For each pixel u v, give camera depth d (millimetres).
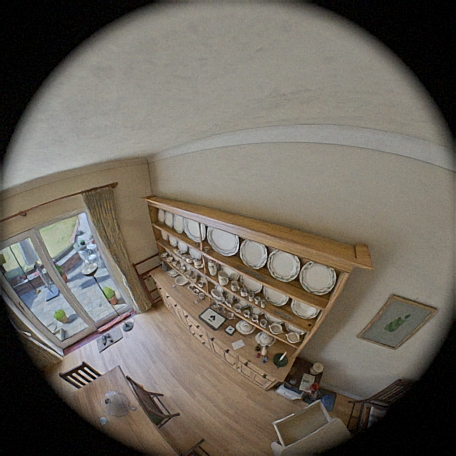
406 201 474
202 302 1968
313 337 1173
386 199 555
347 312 882
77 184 1368
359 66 137
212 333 1524
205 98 409
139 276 2456
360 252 634
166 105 420
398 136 372
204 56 189
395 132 362
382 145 471
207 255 1456
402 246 539
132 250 2331
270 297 1269
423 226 425
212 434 822
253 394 1353
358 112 344
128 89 251
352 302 840
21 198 738
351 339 892
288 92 342
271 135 854
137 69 184
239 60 208
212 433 834
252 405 1201
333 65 166
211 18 92
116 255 1992
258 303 1257
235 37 137
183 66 215
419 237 453
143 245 2494
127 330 2138
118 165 1778
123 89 242
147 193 2323
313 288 946
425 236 424
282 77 263
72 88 142
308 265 957
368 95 222
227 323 1659
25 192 771
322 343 1117
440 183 301
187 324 2208
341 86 234
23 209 785
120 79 196
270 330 1250
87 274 1490
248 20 97
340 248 728
